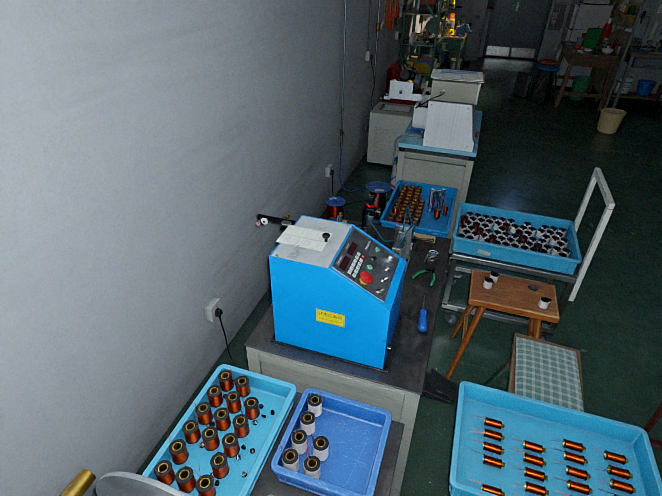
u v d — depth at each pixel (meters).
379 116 4.141
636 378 2.233
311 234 1.338
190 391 2.078
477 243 2.198
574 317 2.608
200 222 1.881
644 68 6.358
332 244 1.295
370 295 1.204
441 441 1.922
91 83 1.217
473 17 8.810
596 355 2.359
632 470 1.285
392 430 1.173
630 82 6.278
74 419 1.399
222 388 1.232
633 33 5.600
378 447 1.063
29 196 1.105
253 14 1.969
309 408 1.162
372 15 3.913
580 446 1.318
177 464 1.056
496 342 2.425
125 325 1.546
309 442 1.127
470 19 8.845
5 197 1.047
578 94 6.216
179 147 1.645
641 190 4.083
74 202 1.239
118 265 1.456
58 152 1.160
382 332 1.254
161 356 1.794
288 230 1.354
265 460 1.085
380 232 2.018
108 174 1.339
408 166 2.796
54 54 1.097
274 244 2.734
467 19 8.862
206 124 1.784
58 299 1.251
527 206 3.776
